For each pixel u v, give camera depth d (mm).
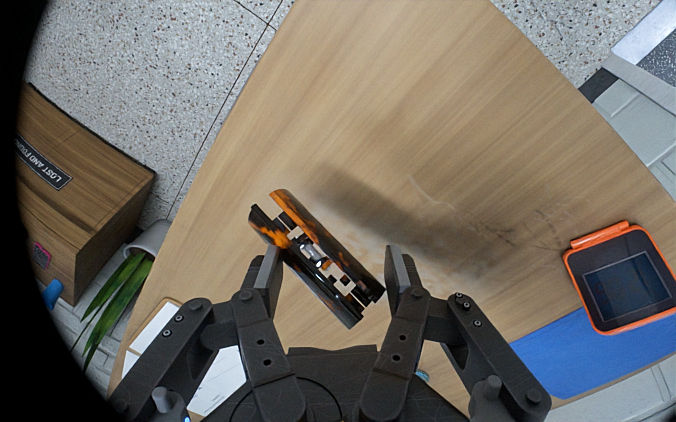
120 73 1009
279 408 80
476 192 264
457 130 235
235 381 481
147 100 1060
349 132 240
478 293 333
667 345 391
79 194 949
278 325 386
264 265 152
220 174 267
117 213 1016
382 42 205
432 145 243
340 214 283
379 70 215
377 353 111
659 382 410
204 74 1004
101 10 896
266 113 235
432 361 415
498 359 110
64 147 1000
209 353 121
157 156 1183
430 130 236
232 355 430
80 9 892
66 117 1068
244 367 110
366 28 201
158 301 380
